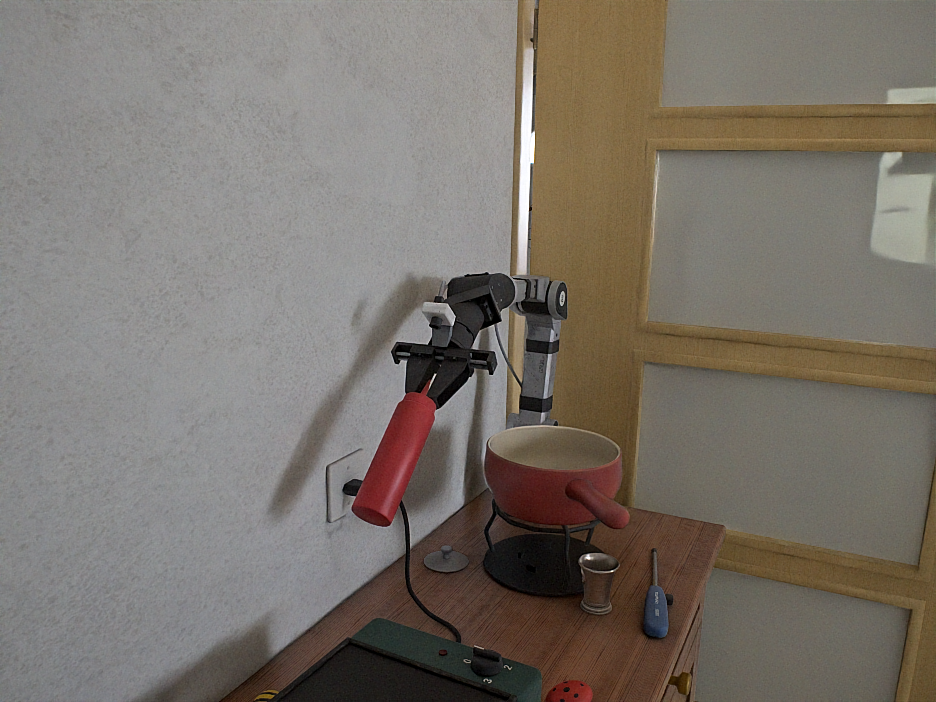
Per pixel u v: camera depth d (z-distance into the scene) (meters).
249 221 0.891
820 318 1.392
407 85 1.160
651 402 1.561
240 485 0.928
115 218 0.727
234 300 0.884
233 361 0.893
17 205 0.639
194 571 0.874
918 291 1.315
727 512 1.534
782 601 1.519
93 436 0.733
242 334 0.902
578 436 1.321
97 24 0.685
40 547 0.694
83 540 0.735
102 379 0.735
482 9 1.349
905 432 1.365
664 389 1.544
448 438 1.420
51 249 0.672
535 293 1.371
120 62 0.712
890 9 1.254
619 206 1.495
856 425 1.399
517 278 1.303
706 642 1.605
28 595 0.688
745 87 1.375
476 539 1.365
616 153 1.478
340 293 1.067
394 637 0.908
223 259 0.861
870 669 1.467
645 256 1.486
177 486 0.837
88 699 0.759
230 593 0.932
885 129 1.274
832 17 1.294
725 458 1.516
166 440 0.815
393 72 1.122
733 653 1.583
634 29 1.420
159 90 0.755
